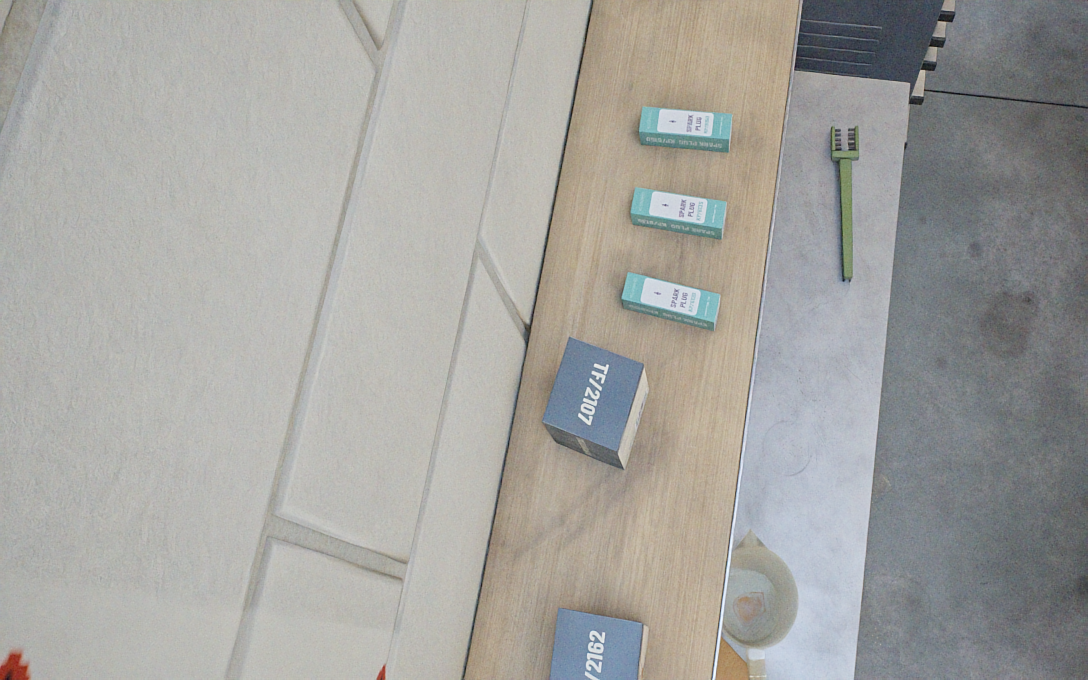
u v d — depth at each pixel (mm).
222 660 430
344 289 505
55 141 291
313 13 436
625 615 829
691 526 840
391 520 619
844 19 1752
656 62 975
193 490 389
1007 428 2335
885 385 2416
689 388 874
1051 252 2434
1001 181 2508
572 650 753
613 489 861
